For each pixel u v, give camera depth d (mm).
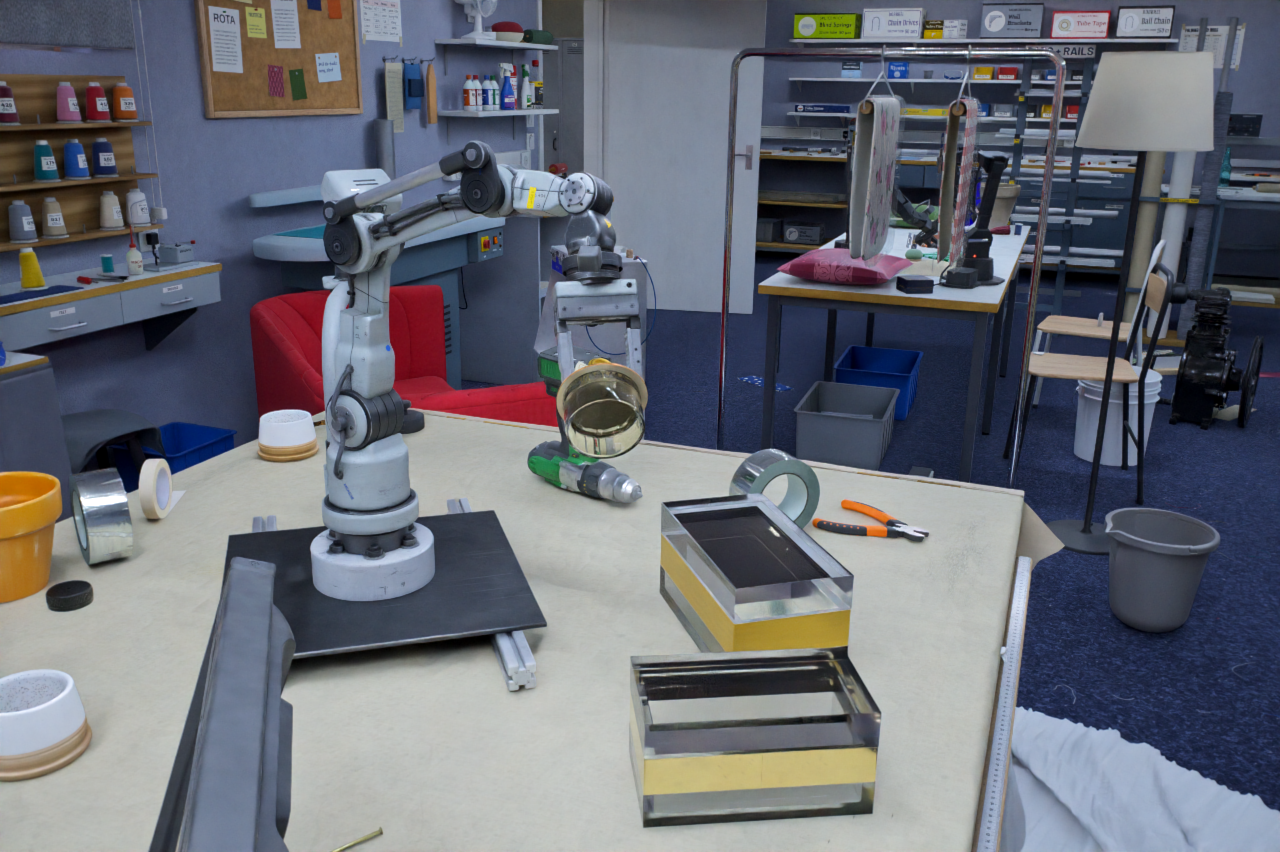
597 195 1038
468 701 1143
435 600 1276
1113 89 3216
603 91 7038
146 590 1376
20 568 1329
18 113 3141
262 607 748
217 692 632
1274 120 8232
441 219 1129
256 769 575
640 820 964
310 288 4042
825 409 4789
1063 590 3328
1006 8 8447
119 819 955
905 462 4437
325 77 4372
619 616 1329
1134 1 8349
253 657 682
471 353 5495
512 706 1135
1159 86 3139
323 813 966
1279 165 8077
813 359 6080
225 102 3884
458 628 1212
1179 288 4960
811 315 7242
